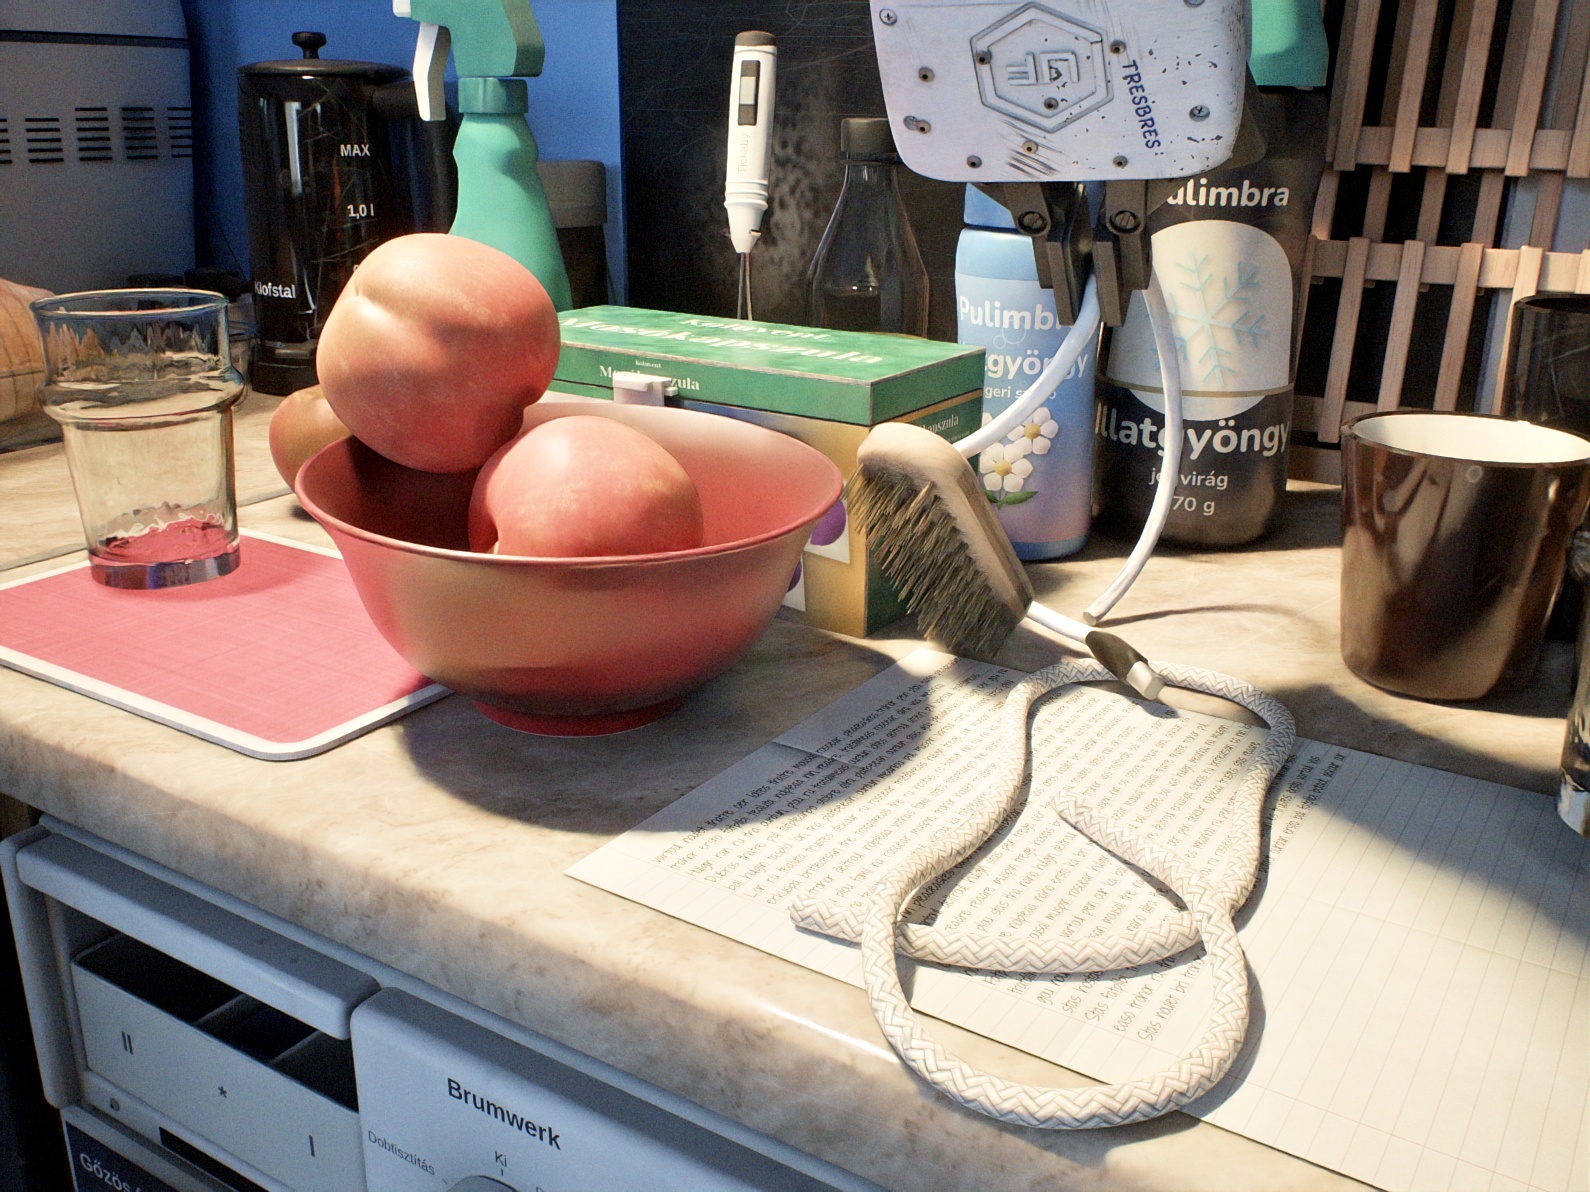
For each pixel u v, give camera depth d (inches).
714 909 15.12
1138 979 13.98
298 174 38.82
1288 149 24.95
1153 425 26.76
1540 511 19.07
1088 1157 11.90
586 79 40.33
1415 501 19.51
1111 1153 11.83
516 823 16.95
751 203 33.57
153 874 21.75
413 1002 18.78
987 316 25.47
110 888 21.40
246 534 27.43
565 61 40.56
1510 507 19.02
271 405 39.34
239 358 45.37
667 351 23.75
